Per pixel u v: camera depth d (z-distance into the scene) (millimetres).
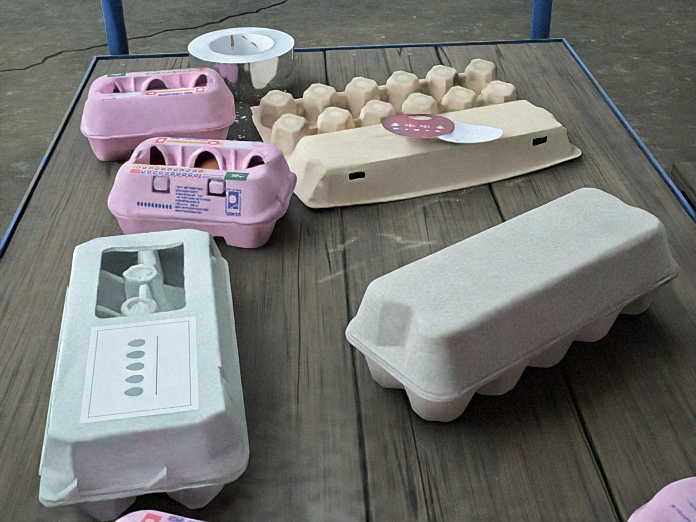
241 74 1076
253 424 628
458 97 1017
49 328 726
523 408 636
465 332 584
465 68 1176
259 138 1012
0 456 608
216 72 1000
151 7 2419
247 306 745
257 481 584
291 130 956
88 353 586
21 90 1952
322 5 2405
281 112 993
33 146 1718
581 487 574
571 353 686
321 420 630
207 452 536
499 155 918
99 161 974
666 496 480
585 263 642
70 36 2238
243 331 717
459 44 1252
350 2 2422
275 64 1087
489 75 1059
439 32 2209
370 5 2397
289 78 1117
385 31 2223
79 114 1079
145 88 989
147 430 527
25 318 738
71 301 636
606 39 2146
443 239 826
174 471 536
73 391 556
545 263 641
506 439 611
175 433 530
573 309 639
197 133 958
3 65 2080
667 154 1639
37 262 808
